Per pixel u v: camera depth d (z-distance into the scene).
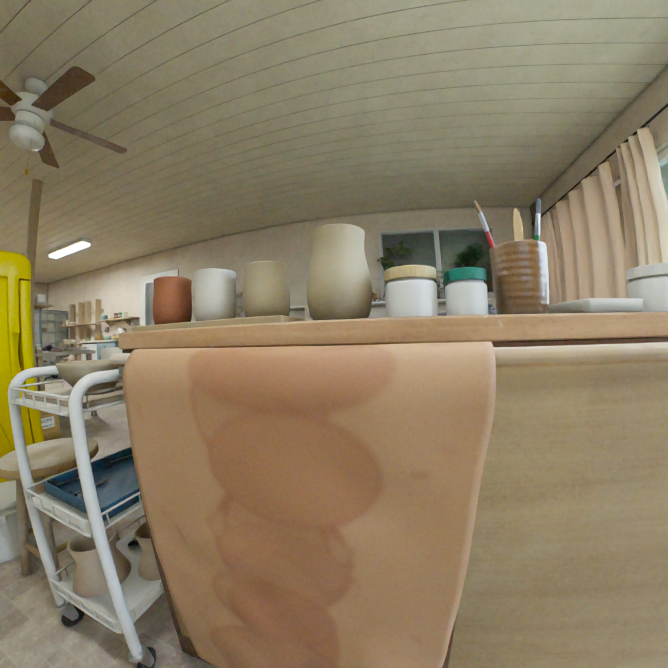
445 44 1.156
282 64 1.297
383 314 3.618
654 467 0.275
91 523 0.404
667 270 0.287
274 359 0.311
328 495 0.291
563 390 0.309
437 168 2.459
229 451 0.320
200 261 4.271
